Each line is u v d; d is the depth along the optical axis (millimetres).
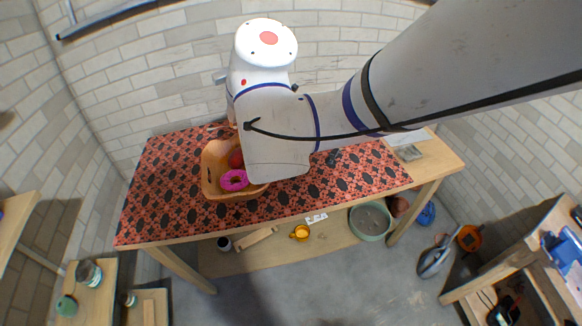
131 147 969
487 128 1075
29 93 395
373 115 218
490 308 766
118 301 656
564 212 502
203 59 807
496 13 62
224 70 445
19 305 234
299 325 1046
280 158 285
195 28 704
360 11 816
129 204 646
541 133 695
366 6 801
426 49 119
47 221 451
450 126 1409
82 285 448
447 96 127
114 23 554
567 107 515
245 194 567
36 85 425
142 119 892
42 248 397
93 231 711
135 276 937
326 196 679
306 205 655
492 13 64
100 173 854
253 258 1201
